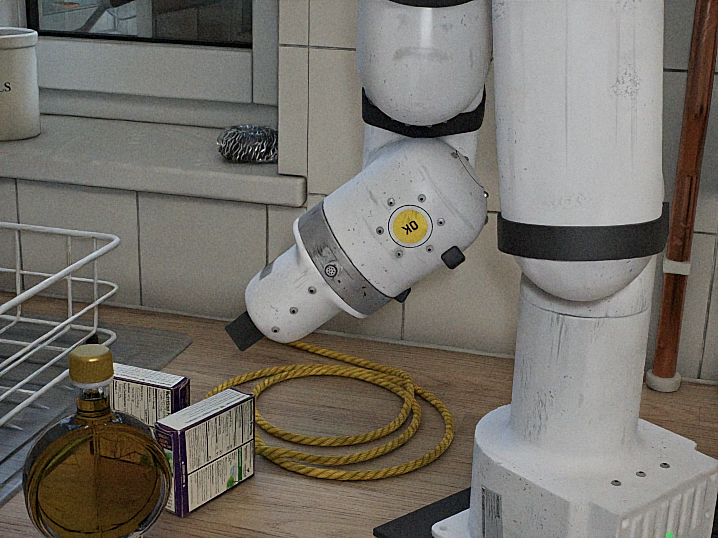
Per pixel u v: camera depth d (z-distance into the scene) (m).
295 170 1.160
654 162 0.530
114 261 1.256
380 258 0.670
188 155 1.247
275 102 1.337
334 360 1.138
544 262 0.553
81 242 1.261
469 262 1.138
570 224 0.536
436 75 0.629
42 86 1.420
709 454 0.962
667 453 0.701
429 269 0.683
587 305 0.645
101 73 1.390
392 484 0.899
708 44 0.939
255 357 1.140
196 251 1.222
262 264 1.204
